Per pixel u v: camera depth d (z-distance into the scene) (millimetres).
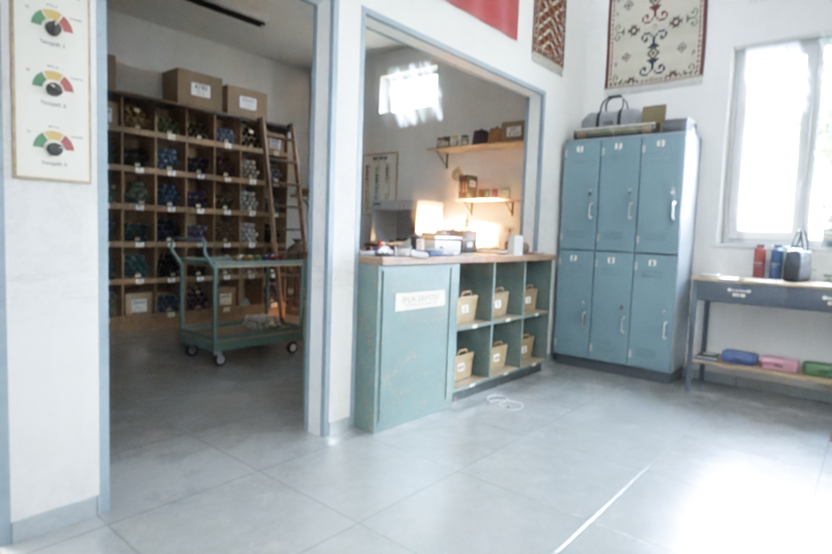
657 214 3957
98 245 1881
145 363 4046
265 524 1921
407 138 5981
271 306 6389
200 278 5693
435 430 2894
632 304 4094
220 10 4926
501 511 2072
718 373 4100
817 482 2428
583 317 4304
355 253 2804
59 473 1846
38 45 1697
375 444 2675
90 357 1891
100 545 1761
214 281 3917
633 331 4096
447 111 5625
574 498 2196
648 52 4342
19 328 1727
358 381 2858
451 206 5635
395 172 6093
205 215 5856
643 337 4051
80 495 1901
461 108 5512
